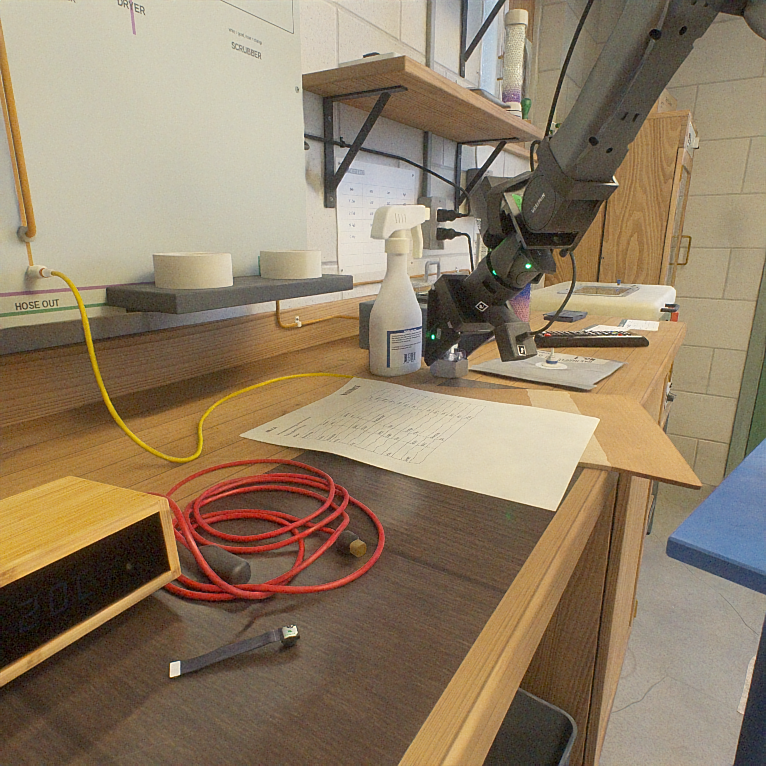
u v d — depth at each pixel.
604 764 1.134
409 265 1.194
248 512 0.367
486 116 1.015
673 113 1.768
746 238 2.128
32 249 0.447
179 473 0.435
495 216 0.608
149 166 0.523
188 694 0.226
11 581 0.216
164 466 0.448
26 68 0.426
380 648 0.251
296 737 0.207
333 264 0.966
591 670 0.928
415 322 0.733
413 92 0.845
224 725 0.212
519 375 0.720
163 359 0.676
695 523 0.298
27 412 0.550
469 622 0.268
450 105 0.929
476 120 1.050
